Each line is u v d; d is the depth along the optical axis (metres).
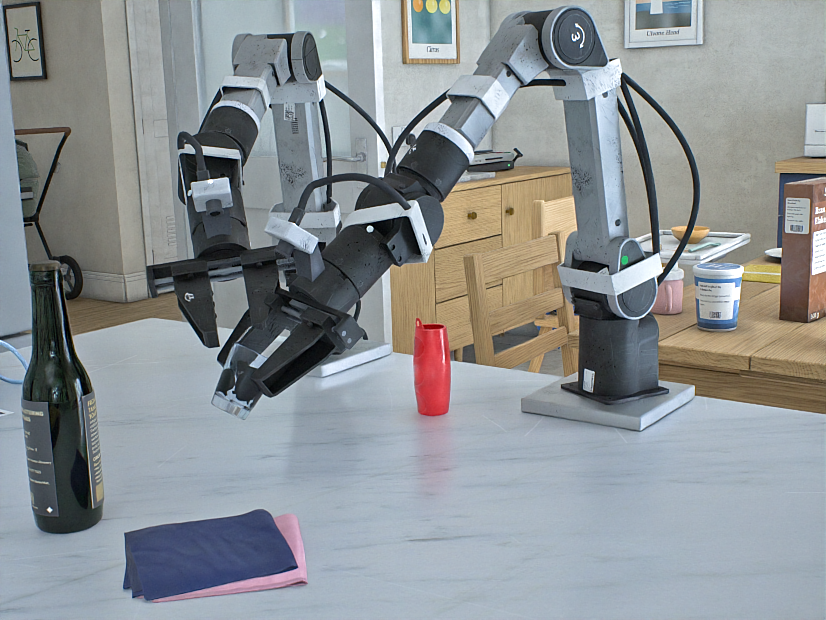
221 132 1.182
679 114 4.835
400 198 1.017
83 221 6.829
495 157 4.962
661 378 2.137
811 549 0.867
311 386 1.394
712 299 2.090
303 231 0.995
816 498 0.972
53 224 7.017
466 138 1.088
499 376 1.413
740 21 4.605
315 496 1.015
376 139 3.315
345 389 1.375
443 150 1.069
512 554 0.876
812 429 1.162
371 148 3.332
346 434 1.195
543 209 3.107
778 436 1.142
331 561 0.874
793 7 4.468
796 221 2.136
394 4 4.719
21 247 2.596
